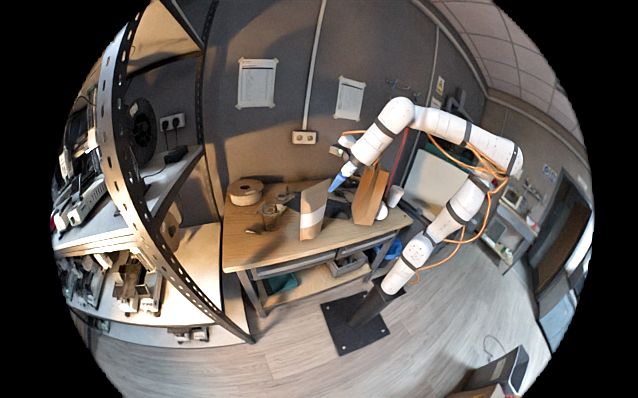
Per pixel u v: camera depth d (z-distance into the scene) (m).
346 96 0.838
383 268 1.461
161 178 0.286
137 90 0.265
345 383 0.623
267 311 0.991
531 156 0.937
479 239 2.074
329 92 0.788
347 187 1.058
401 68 0.803
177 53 0.237
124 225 0.141
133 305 0.265
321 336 0.899
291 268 0.639
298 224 0.707
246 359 0.669
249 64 0.524
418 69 0.837
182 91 0.443
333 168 1.139
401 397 0.489
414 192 1.363
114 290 0.222
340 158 1.111
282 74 0.628
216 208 0.764
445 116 0.255
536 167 0.885
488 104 1.406
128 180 0.119
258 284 0.961
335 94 0.808
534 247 1.495
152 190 0.238
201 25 0.242
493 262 1.591
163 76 0.325
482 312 0.953
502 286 1.185
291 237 0.636
